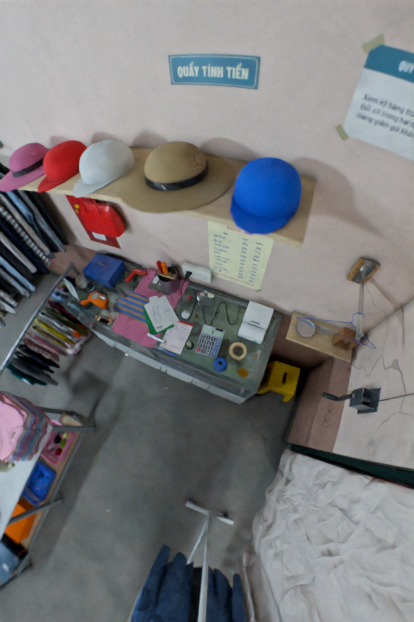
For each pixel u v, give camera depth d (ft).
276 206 1.528
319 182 1.948
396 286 2.541
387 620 0.813
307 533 2.262
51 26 1.205
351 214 2.074
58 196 3.778
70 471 5.523
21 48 1.401
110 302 6.083
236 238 3.167
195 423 6.292
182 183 1.717
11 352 4.792
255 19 0.967
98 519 4.919
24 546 3.898
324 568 1.615
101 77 1.618
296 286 3.523
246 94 1.480
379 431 2.324
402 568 1.013
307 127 1.542
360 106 1.212
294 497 3.310
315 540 2.040
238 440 6.047
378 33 0.791
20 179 2.183
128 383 6.834
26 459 3.570
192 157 1.639
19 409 3.503
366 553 1.375
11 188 2.132
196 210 1.682
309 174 1.924
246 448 5.935
